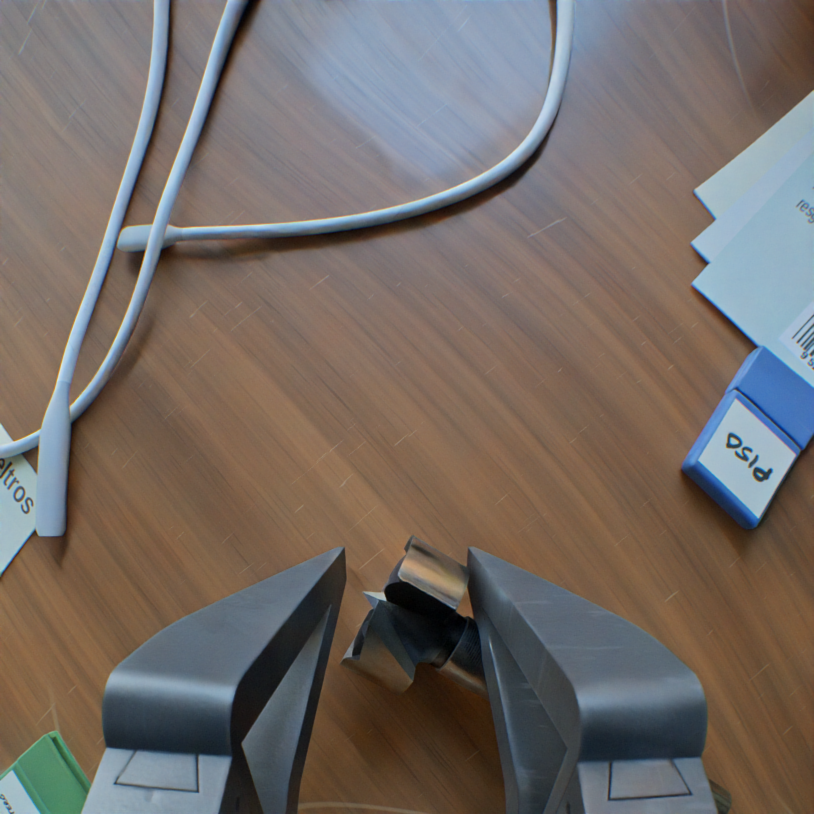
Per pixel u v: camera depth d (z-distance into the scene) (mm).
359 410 152
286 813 108
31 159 159
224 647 87
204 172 151
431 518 152
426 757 158
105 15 151
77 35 153
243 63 145
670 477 140
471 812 157
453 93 137
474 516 150
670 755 70
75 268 160
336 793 162
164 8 144
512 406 145
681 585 143
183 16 147
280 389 154
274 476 157
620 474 143
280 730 114
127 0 149
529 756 107
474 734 155
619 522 144
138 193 155
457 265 143
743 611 140
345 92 141
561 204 136
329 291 149
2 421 169
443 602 122
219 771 75
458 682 137
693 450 134
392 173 142
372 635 123
